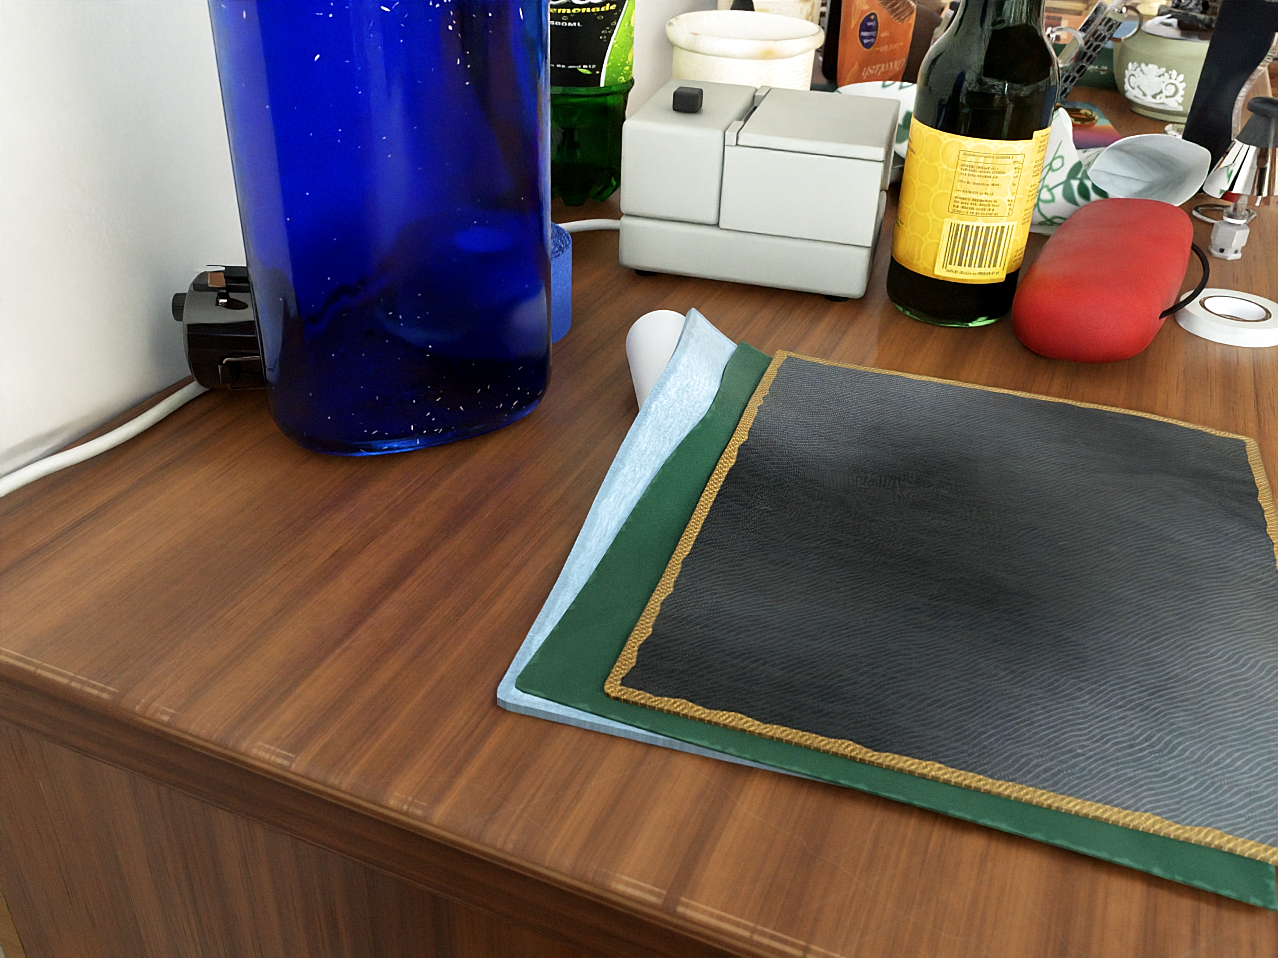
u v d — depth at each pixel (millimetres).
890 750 289
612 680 307
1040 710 304
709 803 279
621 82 609
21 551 355
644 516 367
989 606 341
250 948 365
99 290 412
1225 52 653
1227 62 655
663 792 282
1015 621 335
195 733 294
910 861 267
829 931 250
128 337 430
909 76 898
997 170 481
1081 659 322
